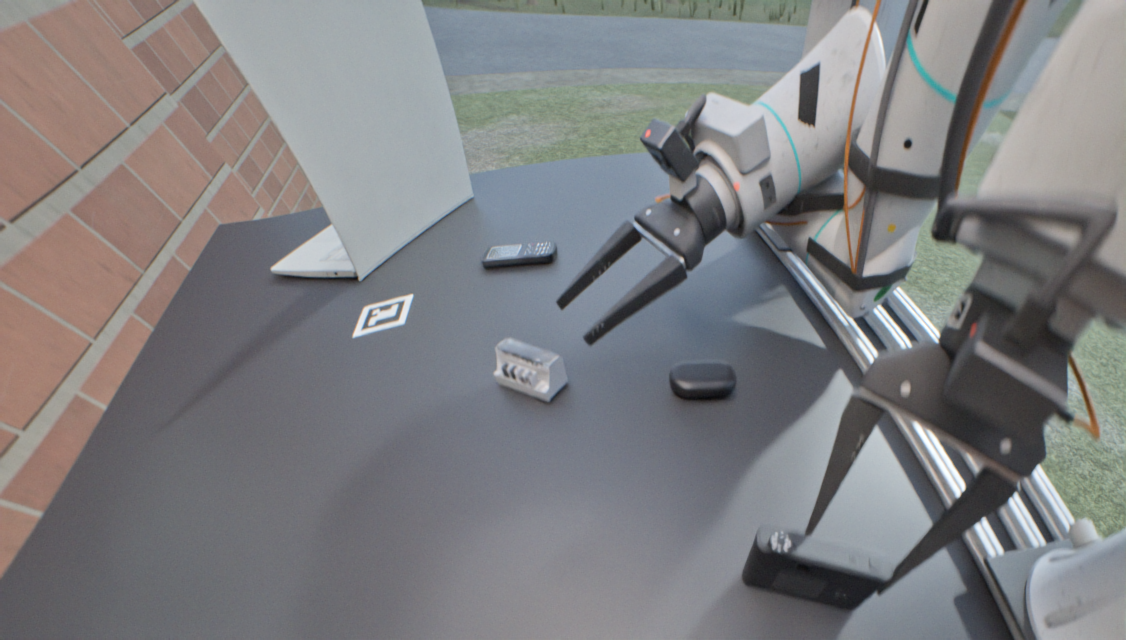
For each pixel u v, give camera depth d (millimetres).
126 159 541
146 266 524
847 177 298
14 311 403
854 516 373
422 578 332
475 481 369
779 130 266
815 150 282
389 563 336
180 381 426
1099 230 81
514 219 568
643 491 371
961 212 105
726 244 546
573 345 442
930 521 376
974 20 177
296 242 563
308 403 405
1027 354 119
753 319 474
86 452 377
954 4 177
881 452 404
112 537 336
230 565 330
